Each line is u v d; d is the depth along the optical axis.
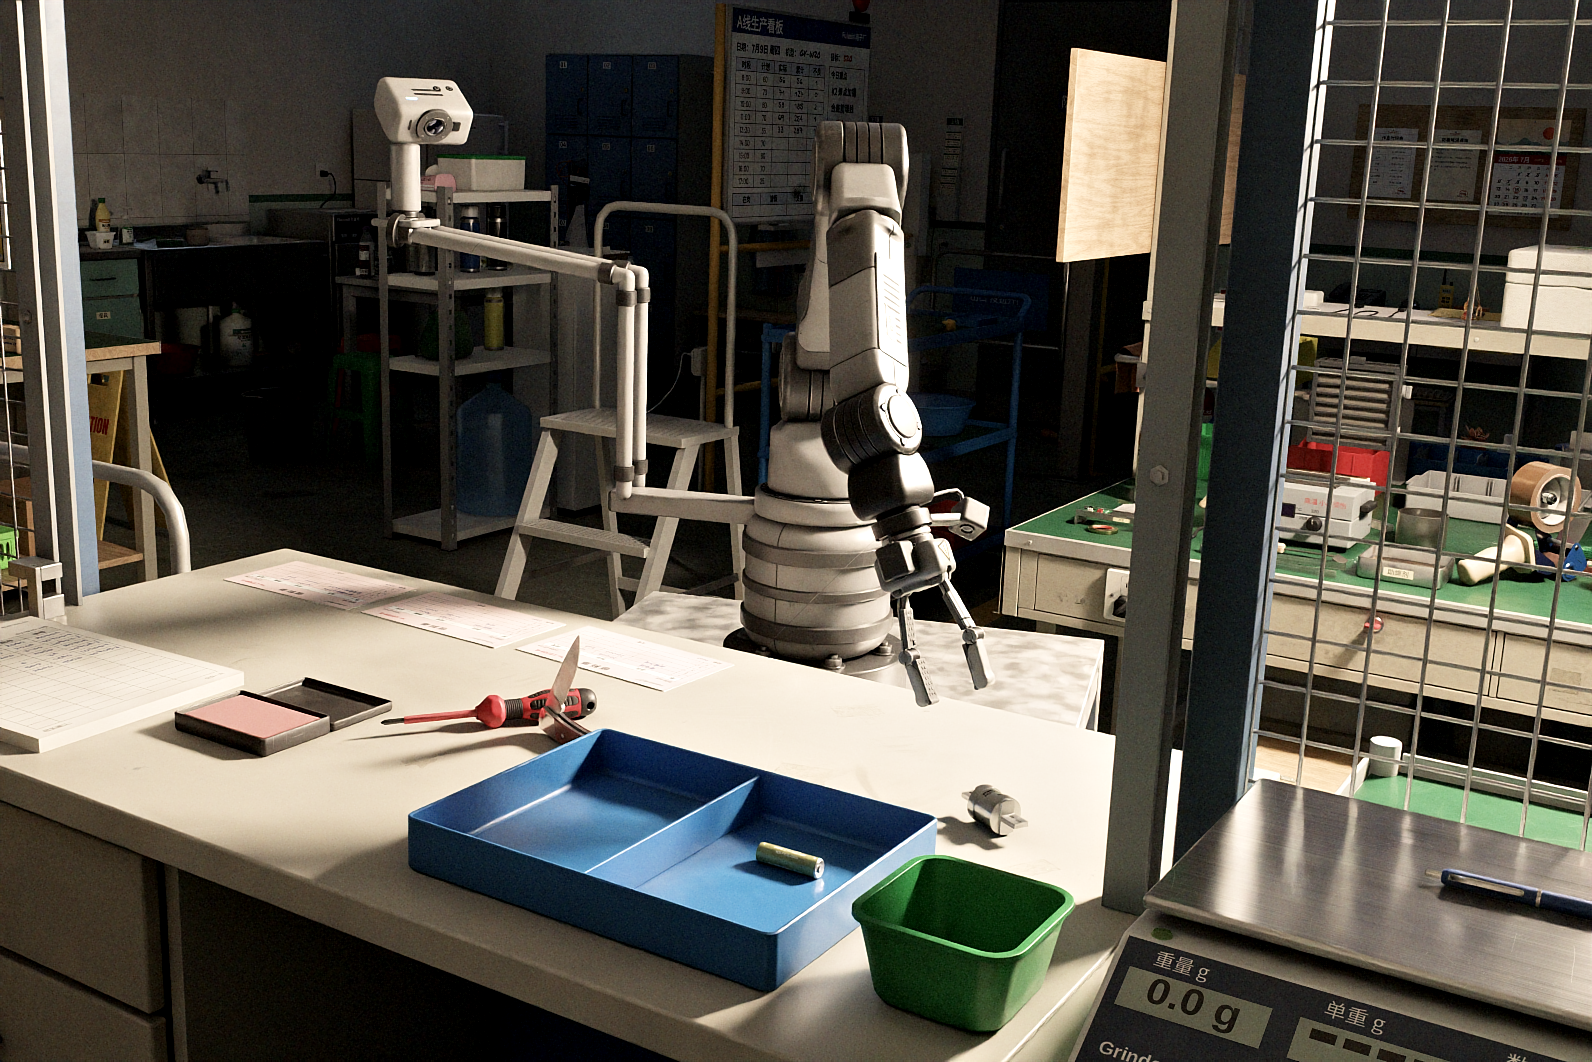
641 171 8.956
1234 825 1.005
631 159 8.989
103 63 7.763
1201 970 0.872
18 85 1.592
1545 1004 0.806
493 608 1.769
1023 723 1.481
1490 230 7.178
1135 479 3.135
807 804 1.226
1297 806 1.038
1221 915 0.887
